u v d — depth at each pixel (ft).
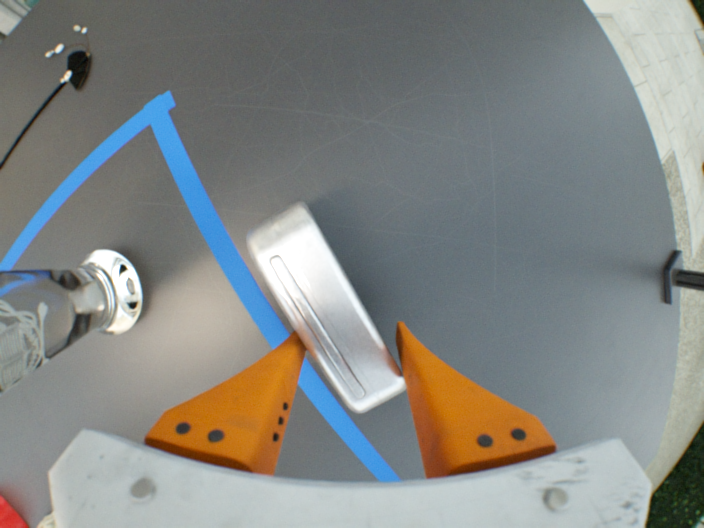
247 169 0.536
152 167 0.508
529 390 0.677
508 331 0.643
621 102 0.637
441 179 0.584
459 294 0.614
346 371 0.379
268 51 0.511
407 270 0.594
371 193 0.570
